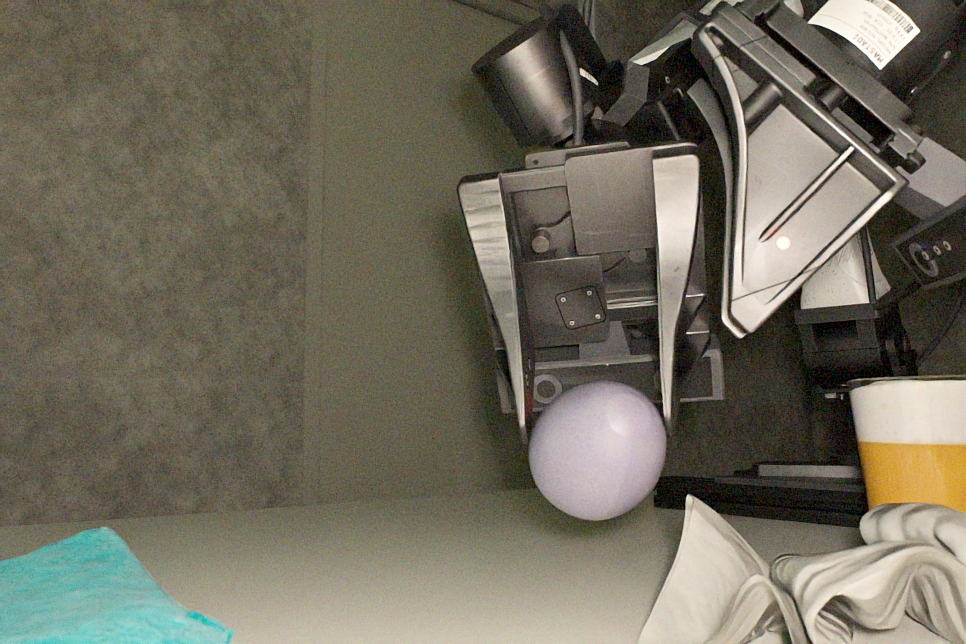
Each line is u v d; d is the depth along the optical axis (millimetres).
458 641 320
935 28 305
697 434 2386
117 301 1442
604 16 2328
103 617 216
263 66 1662
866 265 634
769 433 2609
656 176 342
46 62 1406
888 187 288
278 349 1620
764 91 302
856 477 669
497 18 2117
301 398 1639
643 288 410
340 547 559
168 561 503
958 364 2372
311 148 1714
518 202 394
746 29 299
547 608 374
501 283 362
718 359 414
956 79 2424
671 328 338
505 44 437
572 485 324
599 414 314
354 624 347
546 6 427
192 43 1574
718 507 726
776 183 311
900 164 314
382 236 1834
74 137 1424
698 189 341
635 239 374
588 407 318
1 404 1312
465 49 2039
